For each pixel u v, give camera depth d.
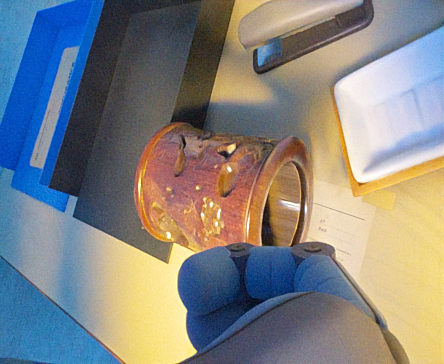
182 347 0.409
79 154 0.598
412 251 0.293
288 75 0.410
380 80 0.305
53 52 0.810
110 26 0.613
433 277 0.280
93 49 0.593
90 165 0.607
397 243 0.301
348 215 0.331
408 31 0.338
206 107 0.473
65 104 0.605
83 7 0.681
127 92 0.592
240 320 0.055
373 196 0.321
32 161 0.730
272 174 0.272
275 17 0.365
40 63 0.796
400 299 0.290
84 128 0.599
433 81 0.291
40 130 0.741
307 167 0.322
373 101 0.318
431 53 0.284
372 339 0.052
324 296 0.055
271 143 0.292
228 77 0.466
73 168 0.592
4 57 0.825
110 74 0.625
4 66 0.828
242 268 0.100
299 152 0.304
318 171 0.360
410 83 0.302
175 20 0.559
